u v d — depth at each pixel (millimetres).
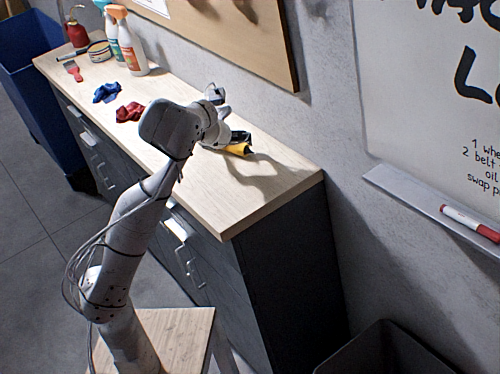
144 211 1152
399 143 1240
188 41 1965
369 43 1157
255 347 1929
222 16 1628
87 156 2891
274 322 1792
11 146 3965
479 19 909
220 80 1907
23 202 3427
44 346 2553
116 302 1255
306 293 1820
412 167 1244
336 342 2036
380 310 1774
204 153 1791
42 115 3070
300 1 1316
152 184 1139
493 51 917
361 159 1436
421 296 1527
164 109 1084
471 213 1159
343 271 1856
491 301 1285
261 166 1680
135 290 2693
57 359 2482
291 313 1820
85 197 3333
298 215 1644
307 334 1917
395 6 1046
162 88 2170
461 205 1173
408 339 1637
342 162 1520
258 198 1575
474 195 1124
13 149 3928
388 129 1247
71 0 2951
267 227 1594
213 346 1550
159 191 1122
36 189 3502
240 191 1614
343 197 1610
